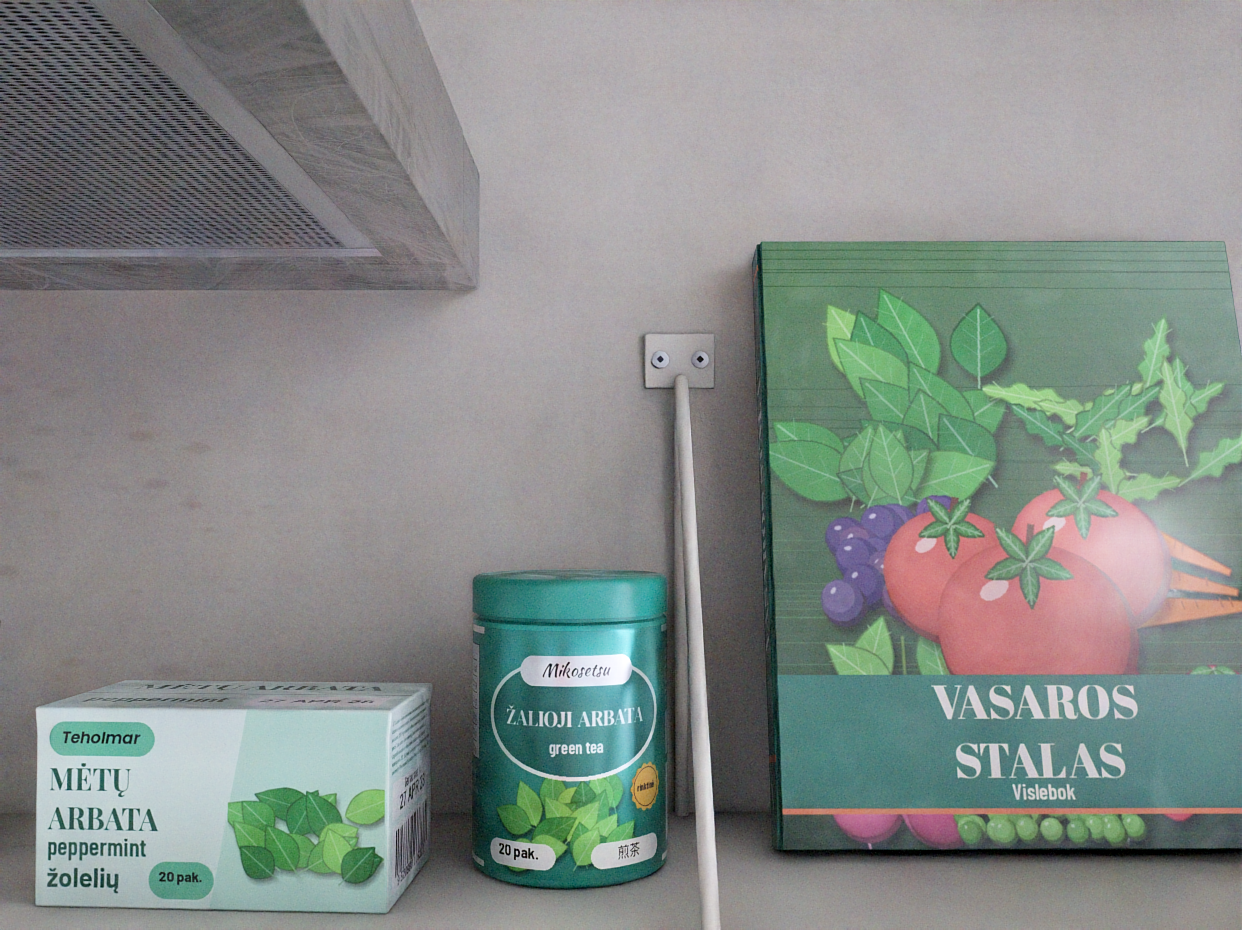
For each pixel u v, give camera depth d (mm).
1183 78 550
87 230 440
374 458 542
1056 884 432
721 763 538
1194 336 513
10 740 537
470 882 435
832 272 521
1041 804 462
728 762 538
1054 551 488
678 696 530
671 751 538
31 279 516
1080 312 516
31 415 543
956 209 547
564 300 545
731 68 549
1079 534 490
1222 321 515
